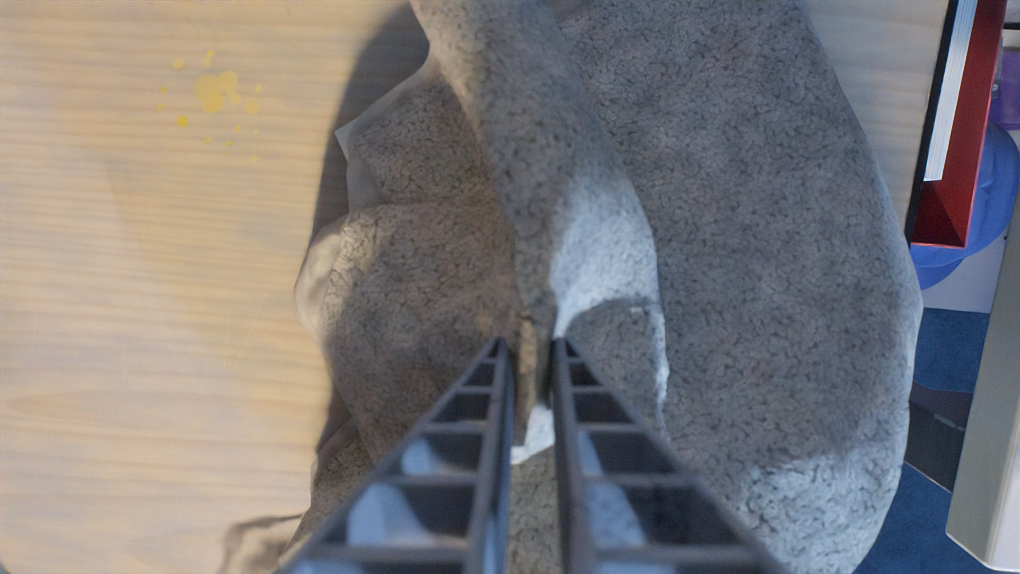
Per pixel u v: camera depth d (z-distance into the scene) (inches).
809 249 6.92
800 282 6.75
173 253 9.28
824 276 6.80
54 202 9.25
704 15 7.84
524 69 5.43
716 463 6.16
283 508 9.82
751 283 6.68
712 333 6.44
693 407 6.30
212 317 9.41
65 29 8.87
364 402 7.14
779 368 6.31
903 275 7.19
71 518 10.00
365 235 6.87
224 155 9.03
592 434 3.46
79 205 9.24
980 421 9.01
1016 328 8.52
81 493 9.93
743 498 6.10
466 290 5.98
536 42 5.76
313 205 9.09
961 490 9.26
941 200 24.09
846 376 6.44
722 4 7.76
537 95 5.36
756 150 7.37
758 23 7.62
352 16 8.67
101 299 9.44
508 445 3.90
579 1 8.17
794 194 7.15
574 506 2.75
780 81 7.49
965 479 9.20
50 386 9.68
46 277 9.42
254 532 9.90
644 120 7.69
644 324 5.99
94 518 9.98
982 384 9.04
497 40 5.44
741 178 7.26
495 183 5.00
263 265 9.25
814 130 7.35
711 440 6.21
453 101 7.52
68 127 9.07
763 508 6.09
